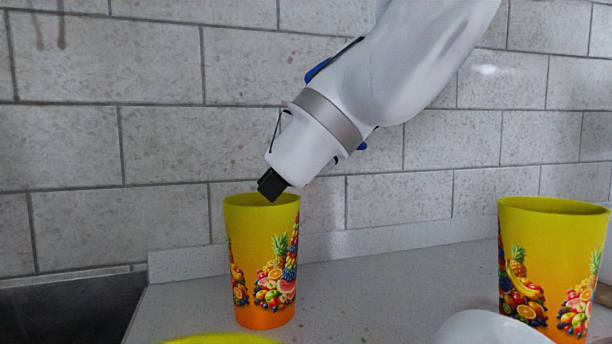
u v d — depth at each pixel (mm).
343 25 455
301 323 324
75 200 381
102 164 385
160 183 407
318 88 282
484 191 564
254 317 310
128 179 395
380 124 259
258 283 303
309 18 439
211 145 420
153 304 364
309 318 332
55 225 378
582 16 587
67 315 388
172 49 394
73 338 393
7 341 373
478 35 244
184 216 419
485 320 197
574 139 615
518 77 558
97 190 387
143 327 320
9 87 351
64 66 363
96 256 394
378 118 248
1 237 363
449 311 342
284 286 314
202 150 417
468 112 535
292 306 330
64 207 378
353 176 485
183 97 403
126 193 396
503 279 295
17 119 356
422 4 225
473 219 556
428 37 229
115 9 372
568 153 615
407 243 521
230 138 426
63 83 365
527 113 573
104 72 375
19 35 348
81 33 365
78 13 362
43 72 358
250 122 431
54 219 377
